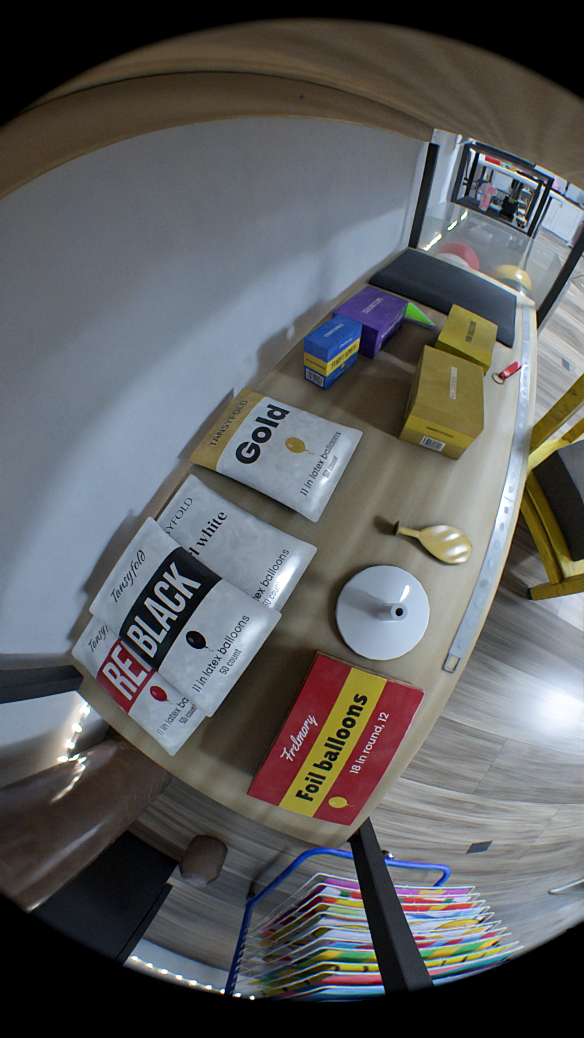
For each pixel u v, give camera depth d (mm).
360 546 385
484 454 436
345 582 370
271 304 420
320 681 284
